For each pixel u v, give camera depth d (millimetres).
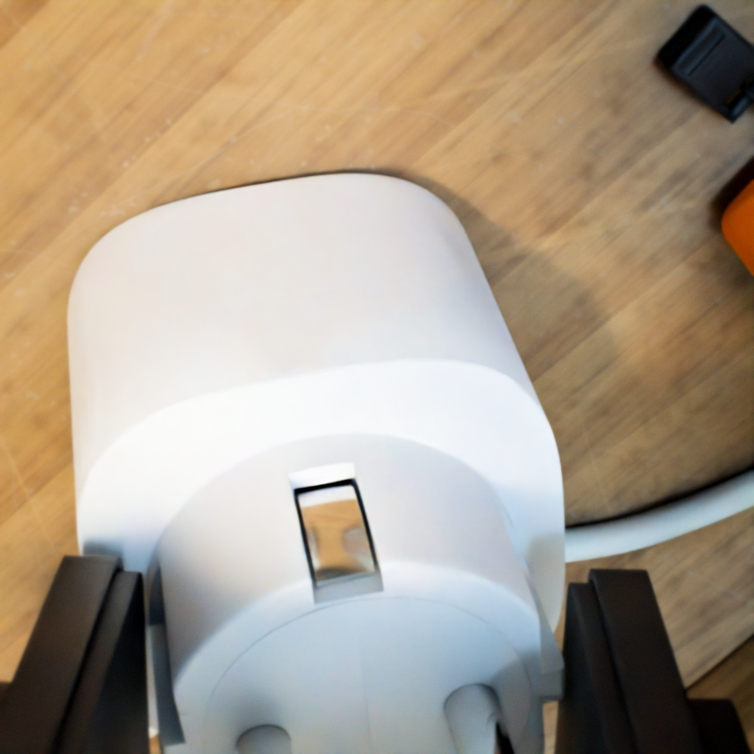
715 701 137
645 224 194
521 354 201
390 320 151
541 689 141
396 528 134
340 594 131
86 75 170
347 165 182
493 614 135
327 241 164
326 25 172
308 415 144
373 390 145
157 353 151
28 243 180
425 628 134
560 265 195
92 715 120
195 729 136
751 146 190
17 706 119
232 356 147
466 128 182
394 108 179
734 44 177
